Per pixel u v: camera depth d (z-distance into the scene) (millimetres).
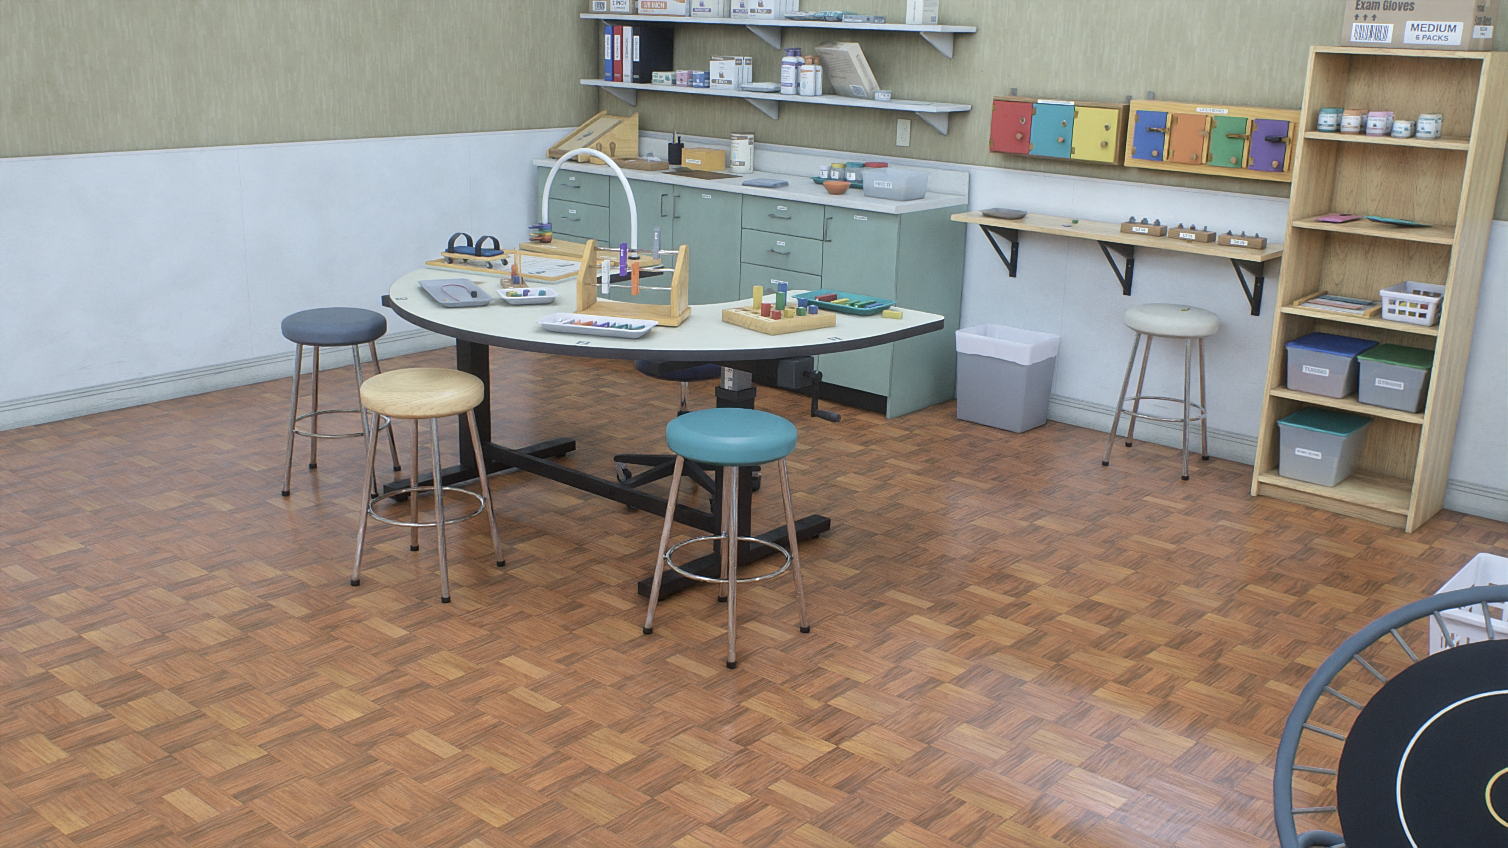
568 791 3110
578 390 6345
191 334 6043
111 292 5745
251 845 2878
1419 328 4716
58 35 5397
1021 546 4633
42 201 5468
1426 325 4739
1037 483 5266
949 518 4871
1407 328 4740
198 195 5941
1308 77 4787
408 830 2946
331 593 4106
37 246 5488
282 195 6234
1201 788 3200
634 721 3423
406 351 6895
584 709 3474
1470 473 5056
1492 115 4574
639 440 5641
